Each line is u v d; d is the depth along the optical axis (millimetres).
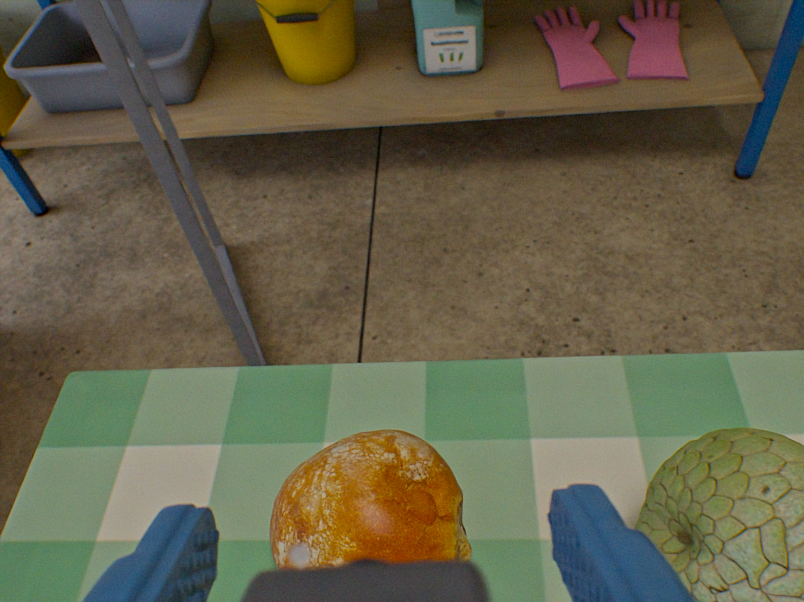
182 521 138
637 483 377
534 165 1705
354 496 321
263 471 404
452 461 397
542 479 384
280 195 1728
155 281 1579
